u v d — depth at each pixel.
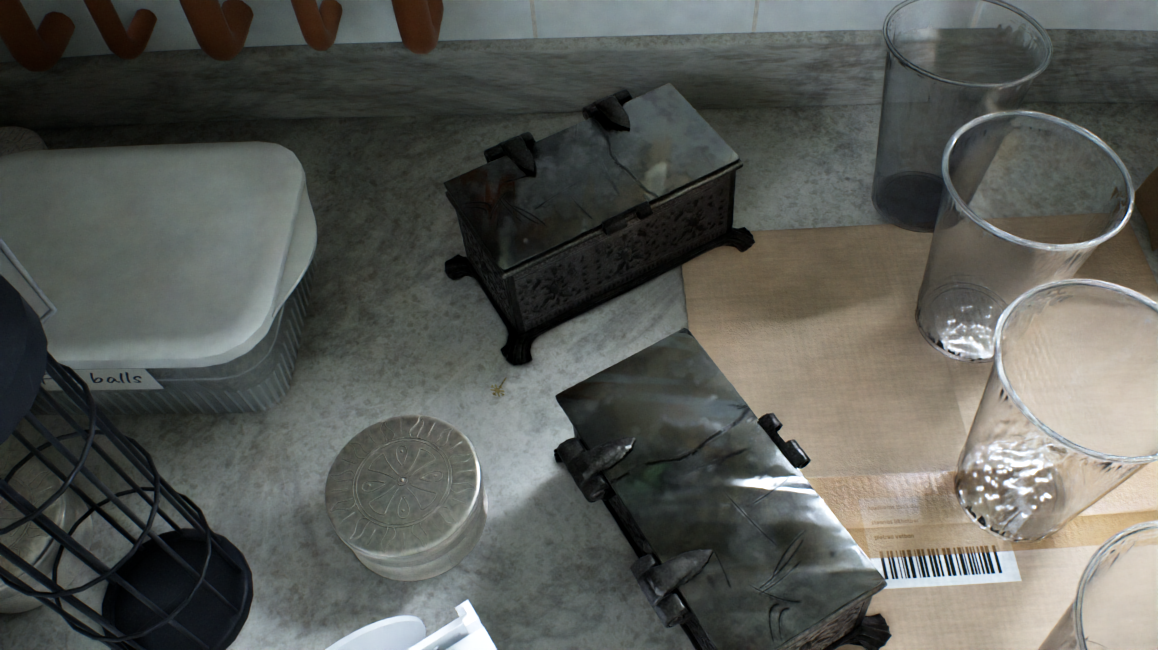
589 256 0.556
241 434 0.558
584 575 0.502
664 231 0.576
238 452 0.551
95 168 0.564
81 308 0.505
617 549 0.510
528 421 0.556
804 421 0.545
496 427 0.554
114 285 0.513
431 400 0.566
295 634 0.490
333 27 0.620
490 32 0.654
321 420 0.561
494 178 0.561
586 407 0.471
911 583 0.490
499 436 0.551
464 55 0.656
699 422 0.461
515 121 0.698
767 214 0.639
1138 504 0.509
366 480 0.493
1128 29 0.645
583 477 0.449
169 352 0.483
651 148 0.568
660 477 0.446
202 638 0.486
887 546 0.501
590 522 0.519
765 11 0.639
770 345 0.575
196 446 0.554
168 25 0.648
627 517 0.485
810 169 0.661
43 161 0.566
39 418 0.569
